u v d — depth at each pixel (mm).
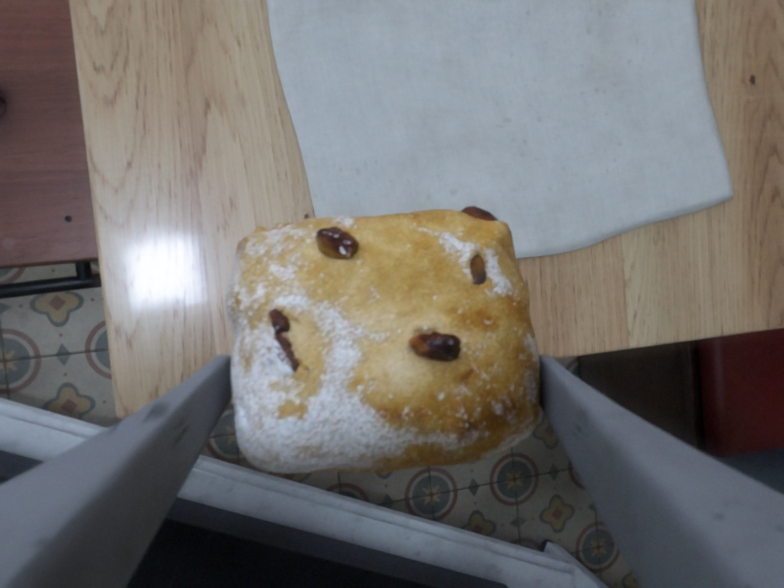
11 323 1075
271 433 138
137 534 102
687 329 554
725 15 559
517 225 509
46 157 674
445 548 1123
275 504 1045
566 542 1352
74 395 1102
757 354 883
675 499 88
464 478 1290
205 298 451
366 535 1086
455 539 1142
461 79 495
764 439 889
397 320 142
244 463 1178
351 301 144
